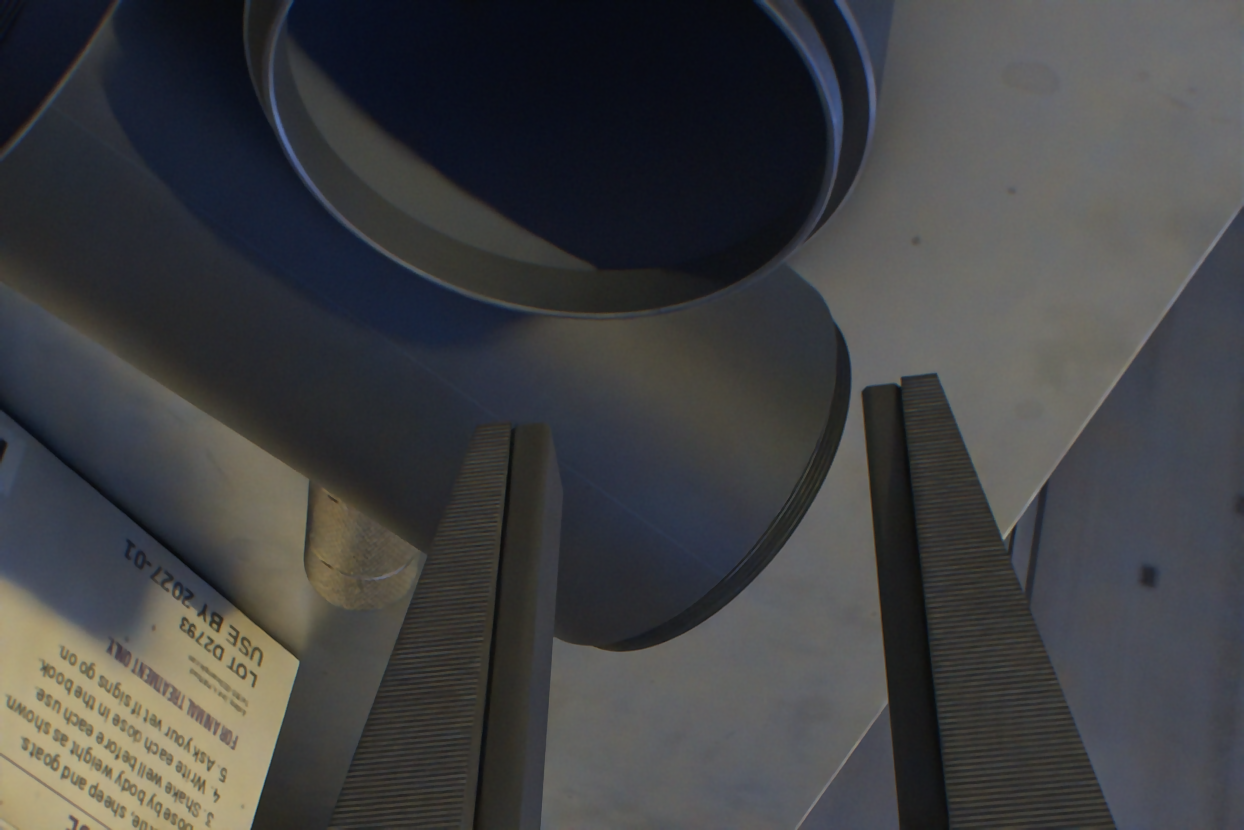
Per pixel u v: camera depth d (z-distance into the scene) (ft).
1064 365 1.065
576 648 1.397
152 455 1.301
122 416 1.271
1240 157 0.927
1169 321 3.096
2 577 1.274
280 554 1.370
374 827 0.327
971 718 0.324
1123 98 0.911
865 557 1.242
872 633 1.311
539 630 0.369
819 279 1.047
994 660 0.333
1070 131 0.933
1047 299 1.027
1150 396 3.044
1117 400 3.033
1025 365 1.071
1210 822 2.816
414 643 0.359
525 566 0.374
